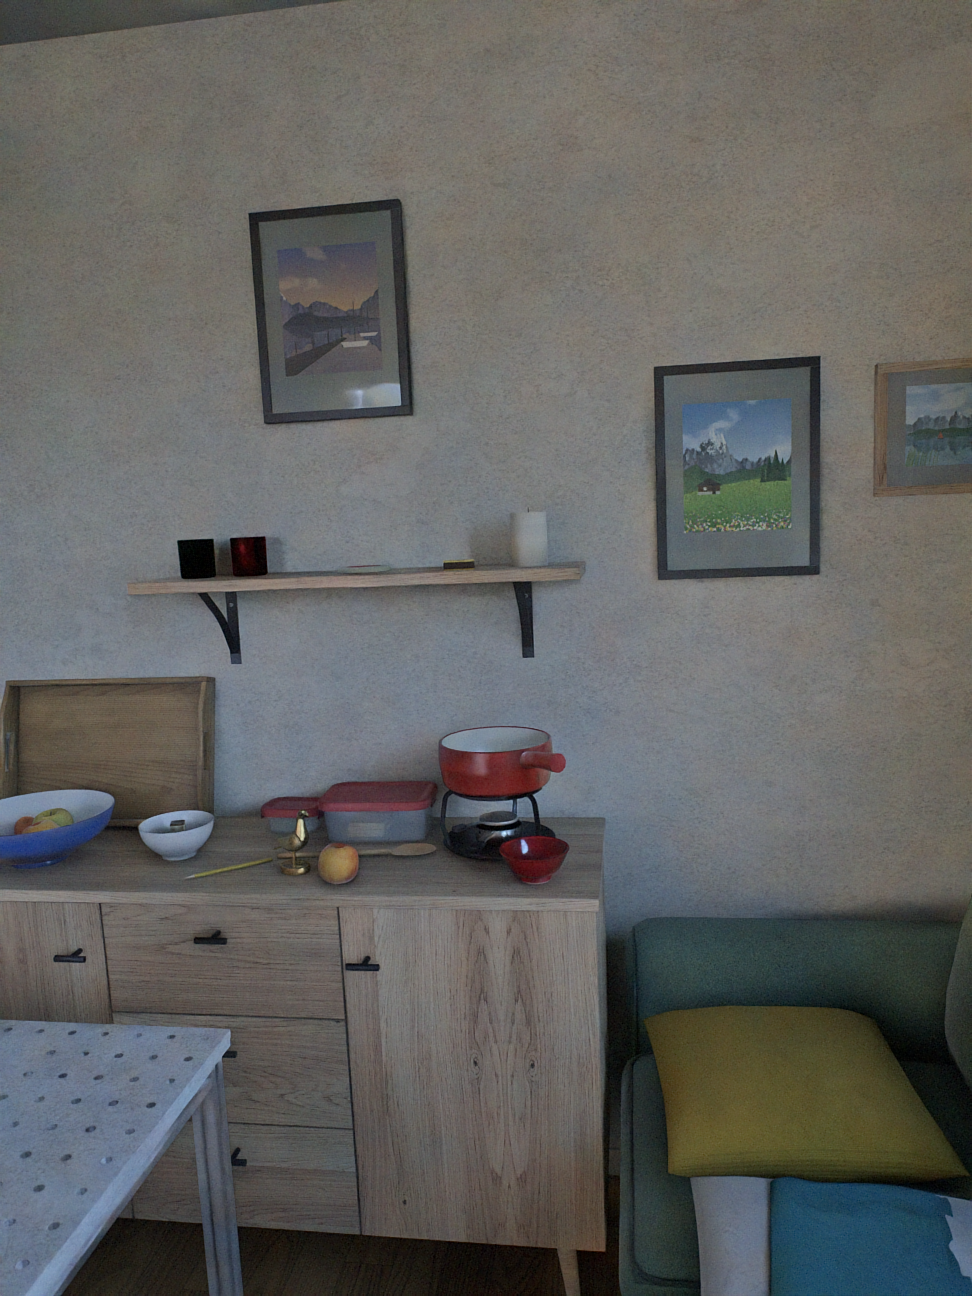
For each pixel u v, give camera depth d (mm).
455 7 1774
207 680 1996
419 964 1607
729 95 1730
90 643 2066
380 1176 1677
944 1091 1598
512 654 1936
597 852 1748
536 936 1570
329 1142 1681
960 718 1829
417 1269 1824
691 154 1753
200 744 1964
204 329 1931
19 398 2009
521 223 1813
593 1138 1608
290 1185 1705
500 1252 1857
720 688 1886
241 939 1648
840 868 1904
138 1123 1143
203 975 1669
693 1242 1306
